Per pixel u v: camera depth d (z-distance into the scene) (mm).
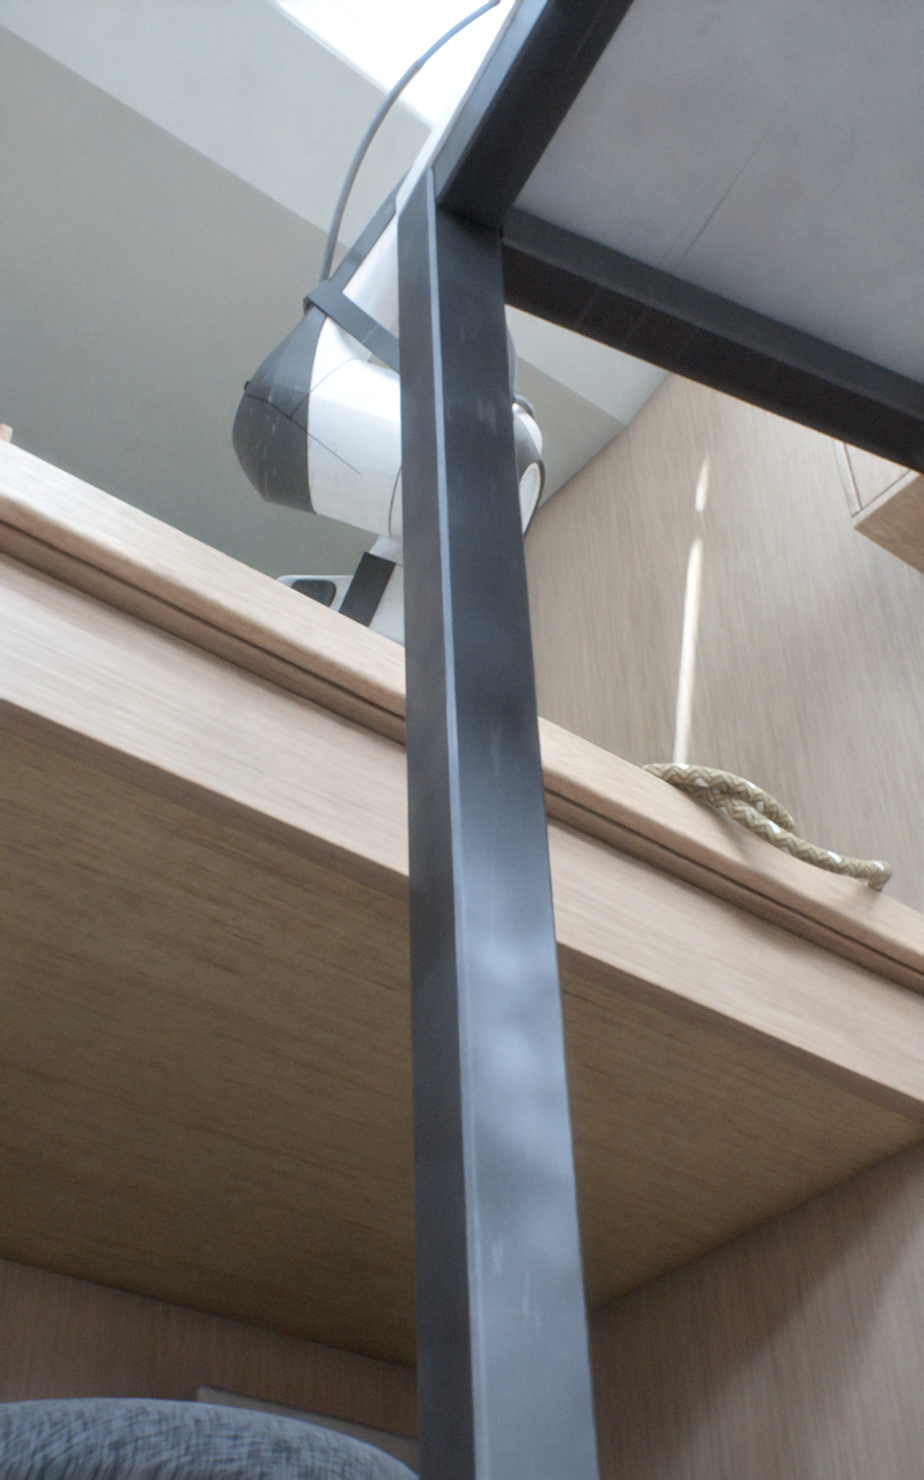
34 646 787
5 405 1691
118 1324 1186
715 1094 1035
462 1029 407
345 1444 777
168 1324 1210
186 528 1816
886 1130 1075
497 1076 403
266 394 1067
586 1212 1142
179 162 1507
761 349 669
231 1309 1232
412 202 638
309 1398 1250
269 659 867
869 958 1083
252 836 838
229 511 1801
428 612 504
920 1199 1070
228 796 815
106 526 818
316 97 1495
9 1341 1130
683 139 631
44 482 807
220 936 897
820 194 649
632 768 990
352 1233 1151
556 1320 371
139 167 1509
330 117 1507
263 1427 754
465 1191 382
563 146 631
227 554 1845
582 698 1612
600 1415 1212
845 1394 1058
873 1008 1070
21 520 796
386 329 1146
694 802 1013
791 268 673
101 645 814
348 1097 1022
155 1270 1181
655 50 605
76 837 833
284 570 1865
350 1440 784
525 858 448
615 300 649
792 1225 1142
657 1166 1099
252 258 1580
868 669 1322
